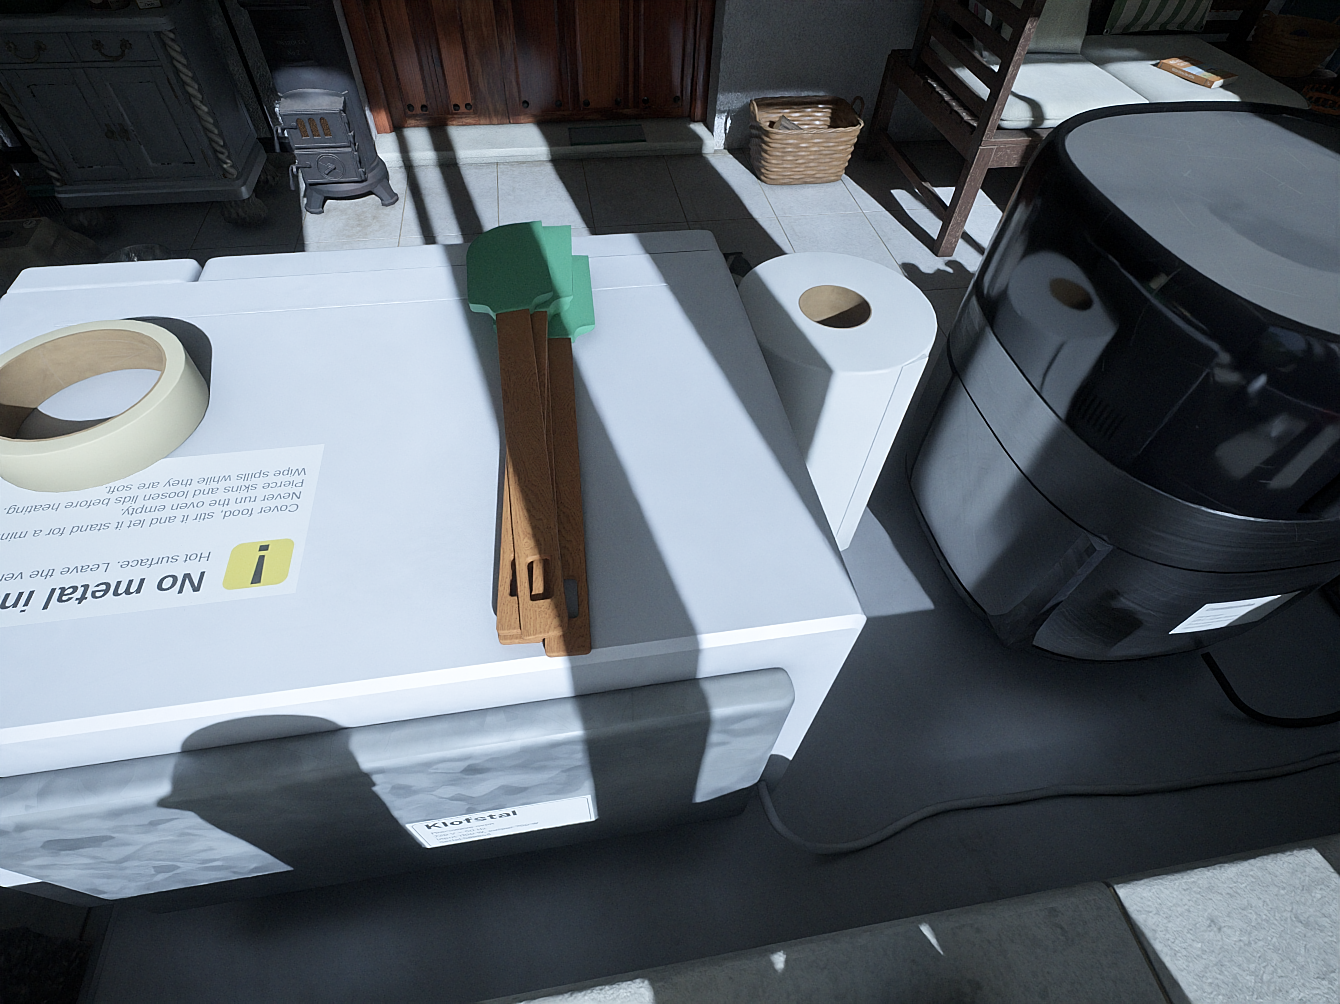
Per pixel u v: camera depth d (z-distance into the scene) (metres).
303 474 0.330
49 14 1.826
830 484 0.535
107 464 0.315
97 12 1.847
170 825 0.290
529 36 2.546
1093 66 2.282
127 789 0.268
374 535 0.309
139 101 2.004
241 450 0.339
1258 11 2.602
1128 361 0.373
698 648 0.283
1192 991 0.303
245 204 2.265
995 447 0.488
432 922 0.439
